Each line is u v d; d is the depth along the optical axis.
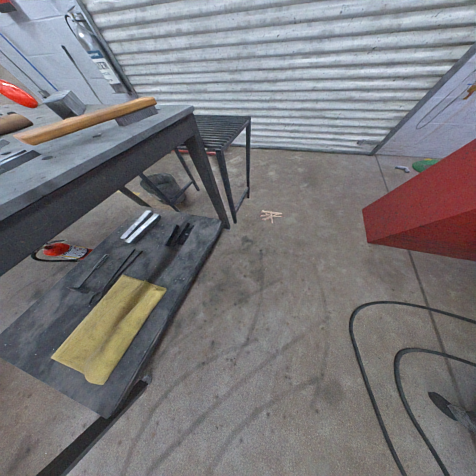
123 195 1.420
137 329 0.546
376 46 0.951
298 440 0.506
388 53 0.972
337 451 0.489
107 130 0.252
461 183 0.566
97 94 1.769
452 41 0.870
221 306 0.776
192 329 0.721
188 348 0.676
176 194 1.204
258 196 1.302
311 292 0.794
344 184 1.338
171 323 0.741
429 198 0.665
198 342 0.688
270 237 1.027
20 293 0.880
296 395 0.570
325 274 0.849
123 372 0.496
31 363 0.524
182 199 1.307
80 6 1.091
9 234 0.150
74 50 1.405
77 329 0.578
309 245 0.971
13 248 0.155
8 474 0.496
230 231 1.079
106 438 0.531
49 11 1.195
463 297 0.741
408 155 1.562
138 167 0.257
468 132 1.268
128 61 1.351
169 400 0.580
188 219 0.915
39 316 0.618
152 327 0.571
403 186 0.828
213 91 1.415
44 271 0.961
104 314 0.604
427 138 1.380
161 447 0.513
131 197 0.918
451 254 0.838
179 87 1.458
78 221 1.233
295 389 0.580
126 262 0.753
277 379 0.599
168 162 1.777
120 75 1.512
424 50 0.929
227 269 0.901
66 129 0.200
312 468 0.472
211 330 0.714
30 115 0.350
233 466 0.482
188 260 0.740
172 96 1.552
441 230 0.658
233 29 1.033
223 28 1.036
